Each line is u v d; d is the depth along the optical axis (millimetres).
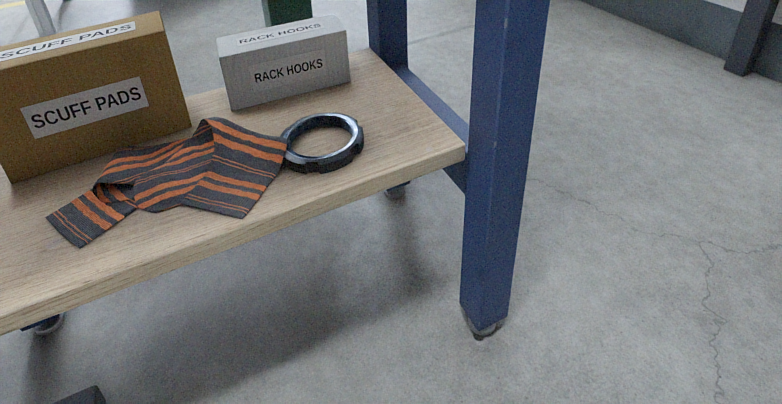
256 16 1625
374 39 687
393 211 804
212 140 521
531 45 409
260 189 456
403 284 681
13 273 394
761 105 984
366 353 600
